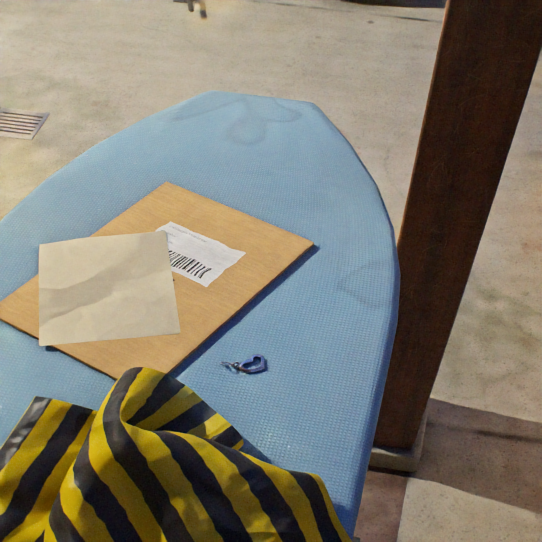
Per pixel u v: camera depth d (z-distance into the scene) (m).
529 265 1.926
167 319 0.717
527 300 1.856
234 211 0.808
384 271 0.767
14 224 0.798
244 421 0.657
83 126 2.231
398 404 1.420
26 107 2.282
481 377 1.716
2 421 0.652
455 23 0.853
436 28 2.587
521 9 0.827
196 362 0.693
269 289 0.748
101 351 0.694
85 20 2.579
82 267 0.756
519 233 1.995
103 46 2.485
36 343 0.703
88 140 2.192
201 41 2.511
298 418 0.660
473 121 0.944
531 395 1.688
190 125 0.903
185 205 0.812
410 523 1.500
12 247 0.777
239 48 2.490
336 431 0.653
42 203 0.818
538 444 1.613
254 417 0.659
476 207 1.044
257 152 0.874
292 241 0.783
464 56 0.881
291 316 0.728
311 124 0.909
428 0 2.699
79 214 0.808
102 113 2.269
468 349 1.763
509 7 0.828
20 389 0.672
